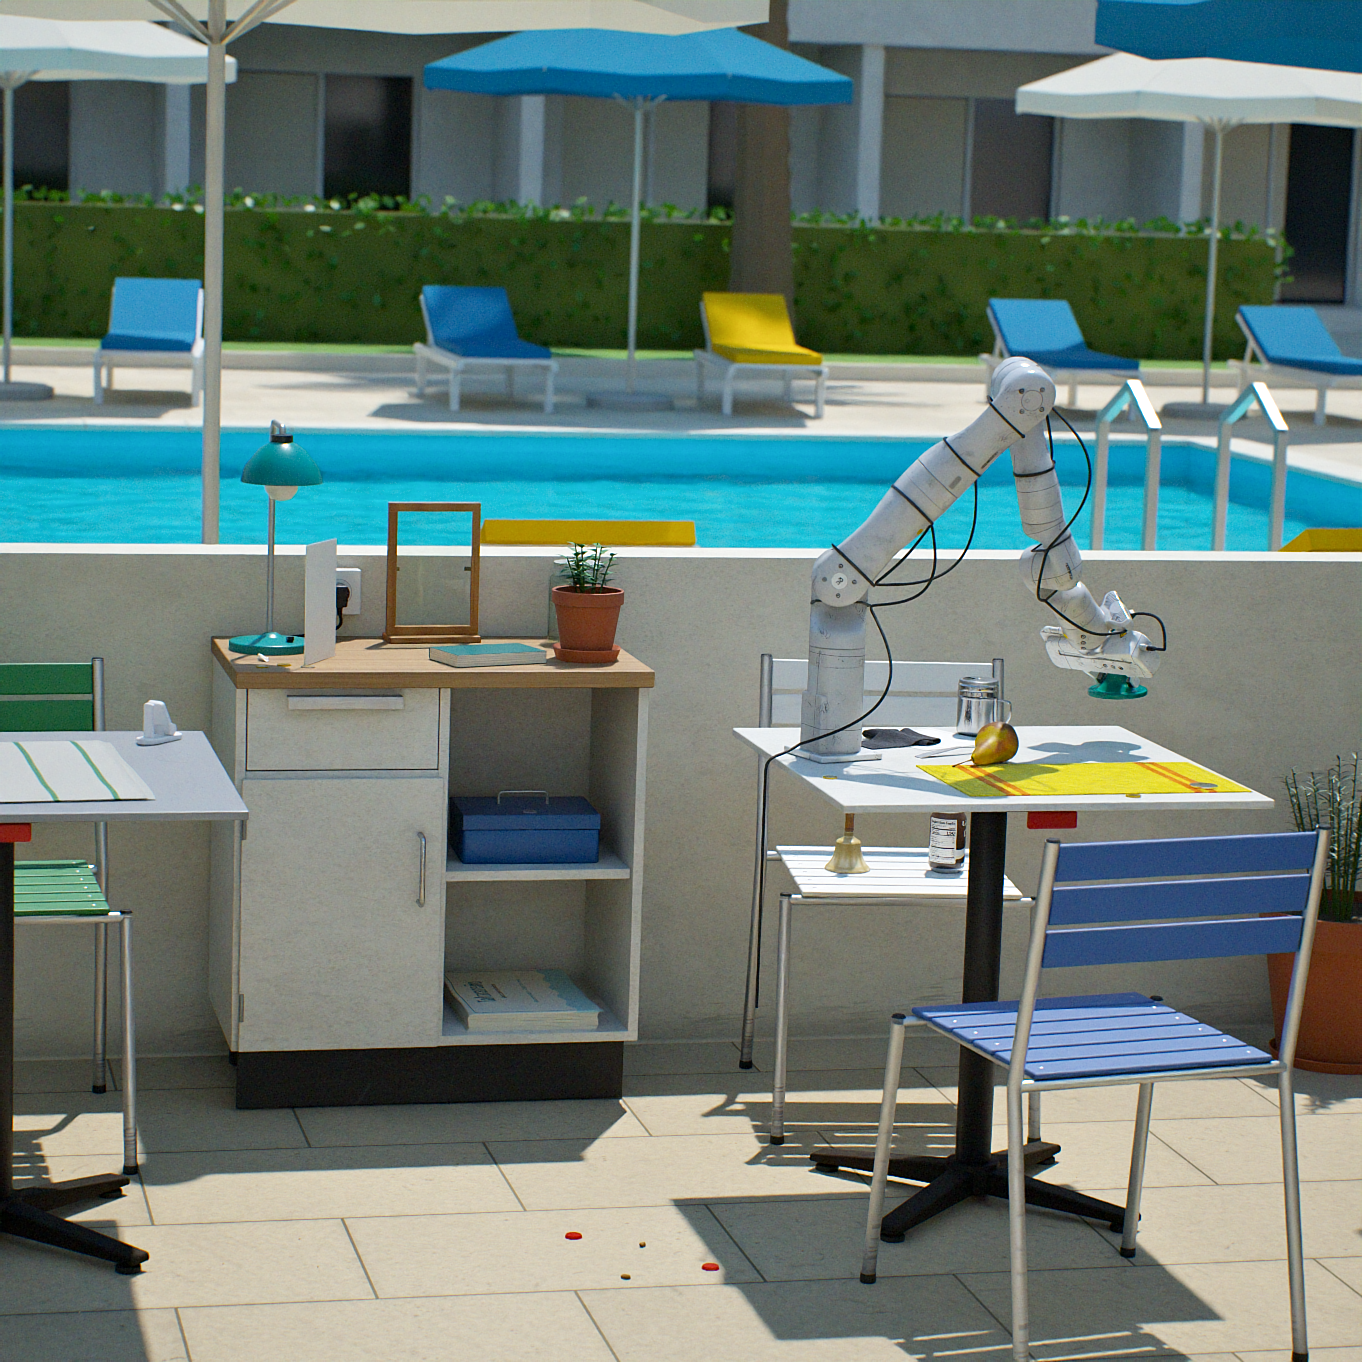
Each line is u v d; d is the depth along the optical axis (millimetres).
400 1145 6017
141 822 6464
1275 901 4974
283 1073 6207
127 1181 5681
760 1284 5342
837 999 6831
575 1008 6322
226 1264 5351
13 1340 4985
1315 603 6935
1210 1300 5339
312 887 6108
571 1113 6252
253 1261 5370
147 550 6440
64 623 6376
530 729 6590
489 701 6564
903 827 6808
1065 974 6933
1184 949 4942
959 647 6778
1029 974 4855
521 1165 5923
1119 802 5395
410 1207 5669
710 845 6723
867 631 6730
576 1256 5447
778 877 6765
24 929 6444
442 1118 6192
